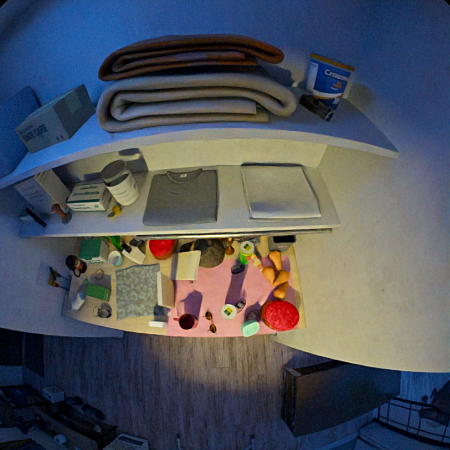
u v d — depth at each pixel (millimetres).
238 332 822
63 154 268
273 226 570
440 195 187
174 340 1539
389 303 325
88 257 893
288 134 280
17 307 469
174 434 985
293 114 309
